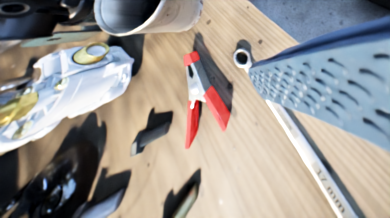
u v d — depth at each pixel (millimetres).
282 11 993
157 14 139
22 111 161
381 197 144
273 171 160
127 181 196
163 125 192
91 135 224
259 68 63
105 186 202
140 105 216
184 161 184
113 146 212
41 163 232
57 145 233
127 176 198
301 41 912
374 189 145
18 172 237
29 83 279
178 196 178
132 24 181
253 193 161
